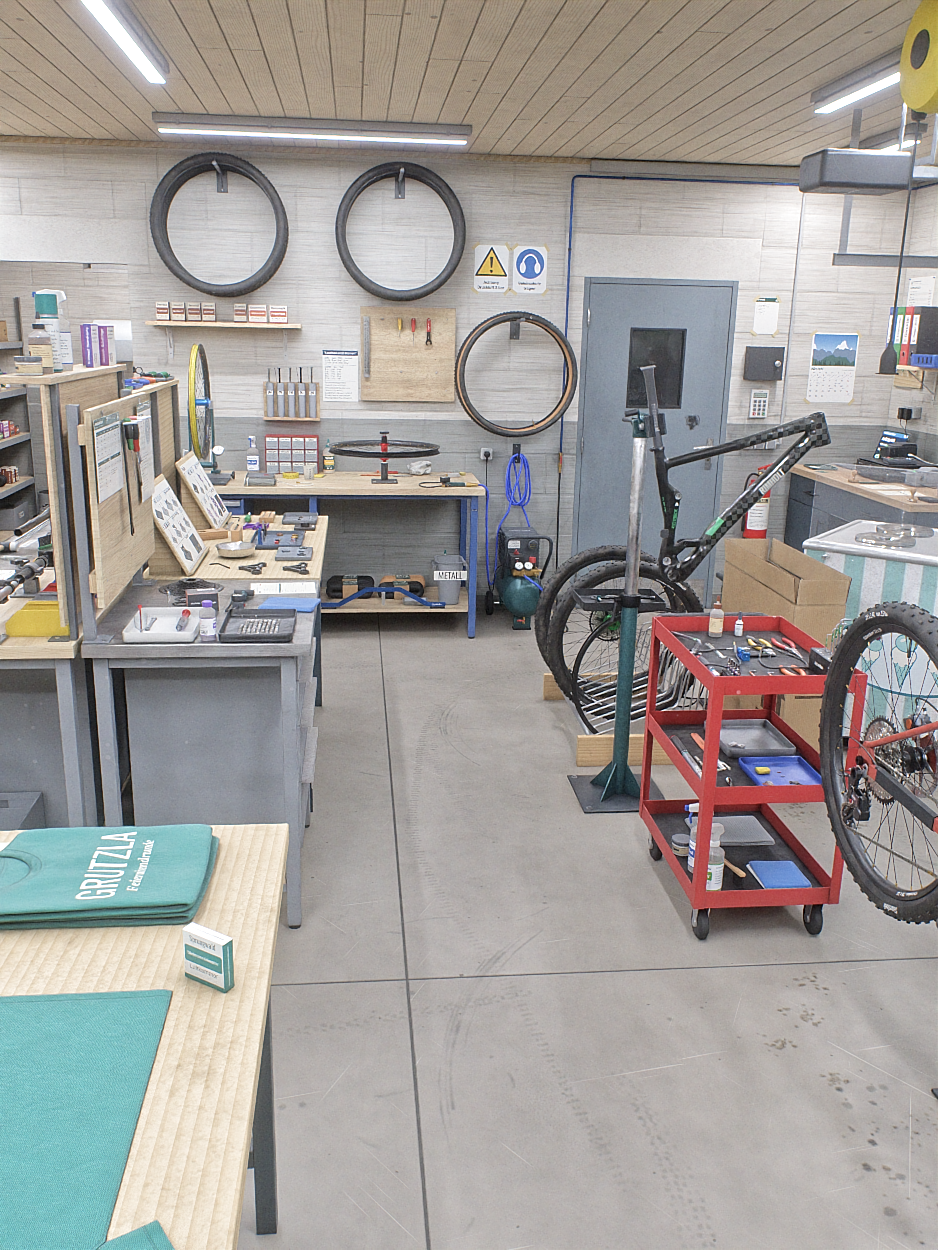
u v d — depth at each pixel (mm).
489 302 6345
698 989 2945
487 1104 2491
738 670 3032
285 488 5826
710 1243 2124
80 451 2762
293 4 3330
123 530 3087
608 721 4541
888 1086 2580
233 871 1784
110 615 3161
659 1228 2157
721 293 6472
